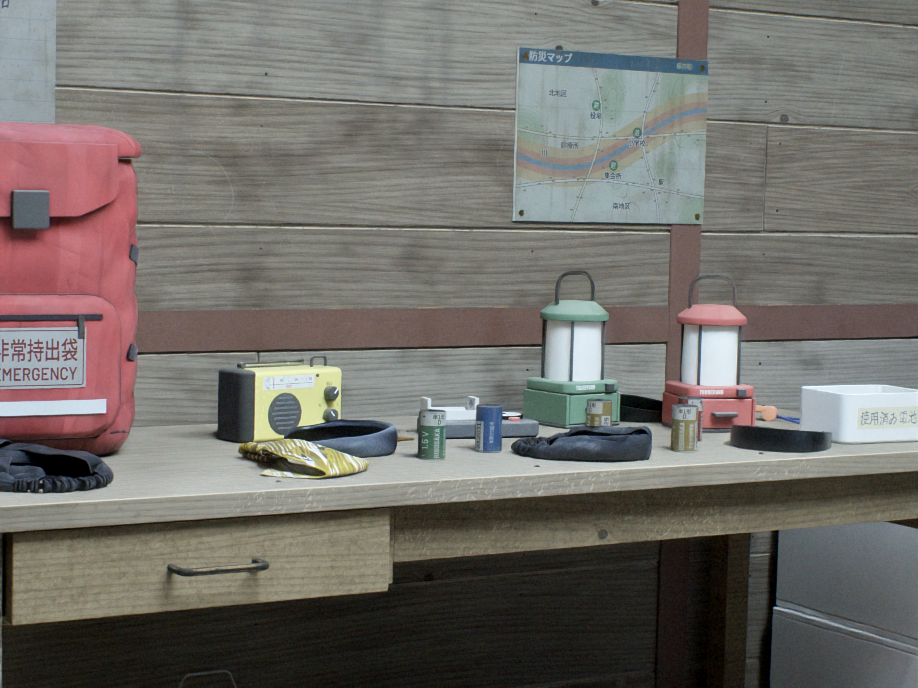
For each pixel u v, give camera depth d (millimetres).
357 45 2864
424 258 2948
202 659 2815
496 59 2986
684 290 3198
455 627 3030
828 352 3372
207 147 2755
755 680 3346
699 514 2549
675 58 3149
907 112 3421
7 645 2665
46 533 2074
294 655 2890
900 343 3456
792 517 2630
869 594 3122
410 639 2990
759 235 3273
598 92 3078
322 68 2838
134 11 2685
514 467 2420
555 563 3115
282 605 2874
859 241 3387
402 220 2924
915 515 2745
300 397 2630
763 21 3243
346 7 2850
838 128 3350
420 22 2914
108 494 2127
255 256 2806
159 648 2779
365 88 2876
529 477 2366
